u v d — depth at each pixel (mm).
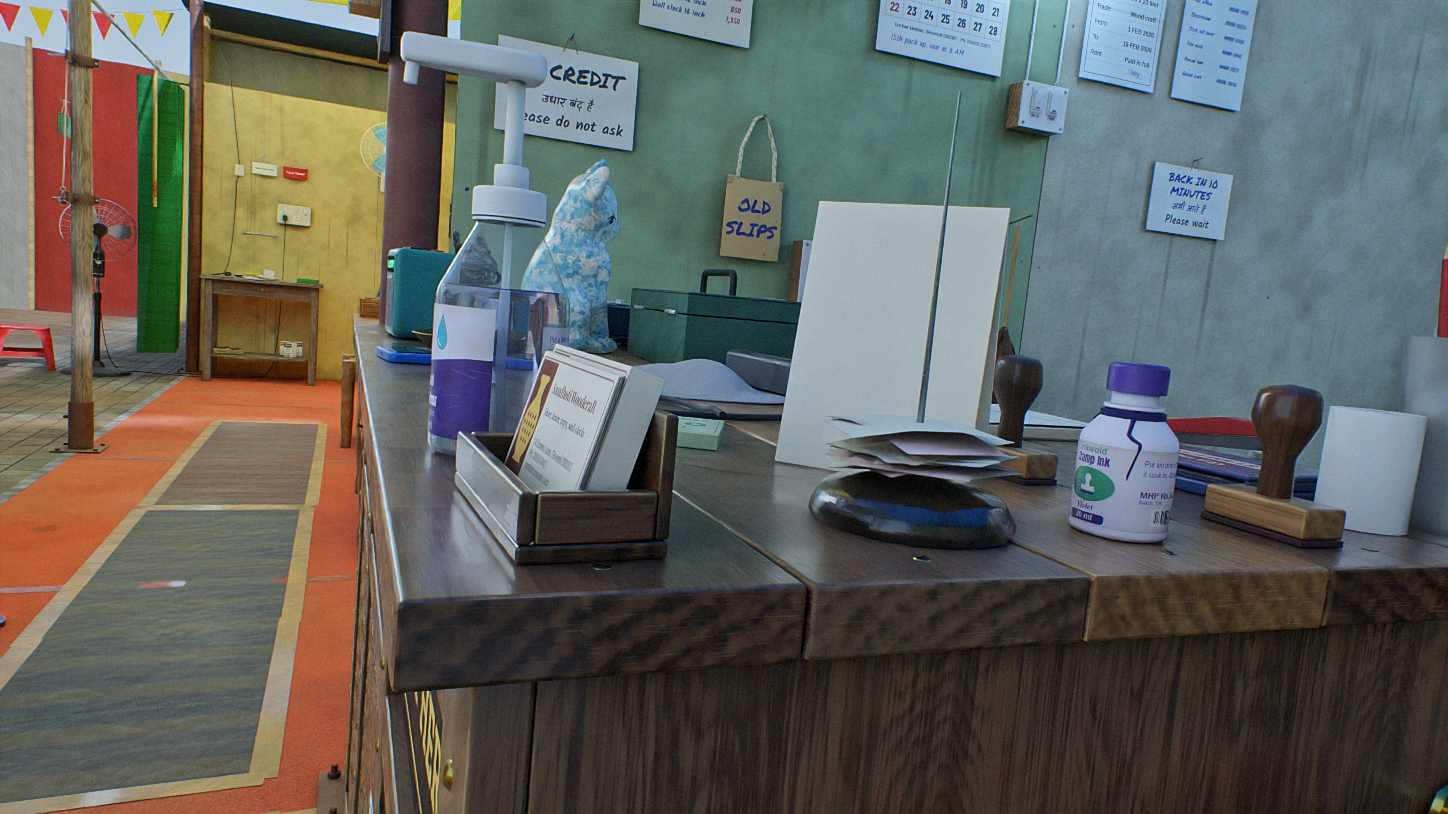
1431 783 430
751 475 445
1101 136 2040
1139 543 376
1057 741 340
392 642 235
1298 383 2390
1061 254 2046
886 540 338
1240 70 2153
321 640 2344
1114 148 2059
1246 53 2153
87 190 4114
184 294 12493
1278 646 379
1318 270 2357
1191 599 339
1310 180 2300
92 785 1648
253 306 7331
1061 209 2028
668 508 286
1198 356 2246
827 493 361
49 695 1956
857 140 1815
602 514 277
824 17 1752
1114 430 375
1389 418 441
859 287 484
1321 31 2240
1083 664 340
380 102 7793
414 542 283
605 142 1619
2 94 11508
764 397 811
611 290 1669
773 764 295
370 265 7608
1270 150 2236
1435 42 2391
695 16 1649
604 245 1193
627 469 289
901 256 477
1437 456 457
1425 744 425
